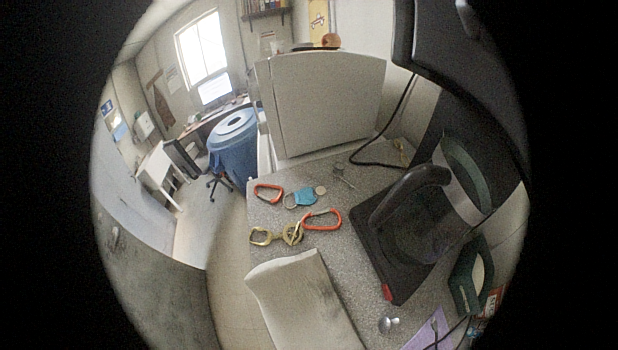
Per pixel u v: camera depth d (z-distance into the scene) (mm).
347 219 239
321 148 391
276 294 153
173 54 550
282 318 129
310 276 168
